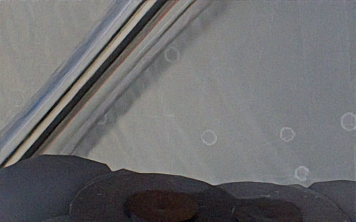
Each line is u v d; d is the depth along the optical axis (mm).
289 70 305
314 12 300
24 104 322
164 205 94
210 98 311
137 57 289
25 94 322
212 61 308
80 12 313
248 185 101
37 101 298
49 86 296
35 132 297
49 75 319
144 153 318
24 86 321
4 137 302
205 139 314
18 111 323
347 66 301
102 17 290
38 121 296
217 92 310
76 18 314
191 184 99
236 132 311
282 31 303
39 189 96
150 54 290
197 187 99
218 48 307
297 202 99
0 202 95
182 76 311
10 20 318
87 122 298
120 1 286
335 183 107
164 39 288
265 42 304
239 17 304
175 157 316
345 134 305
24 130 298
